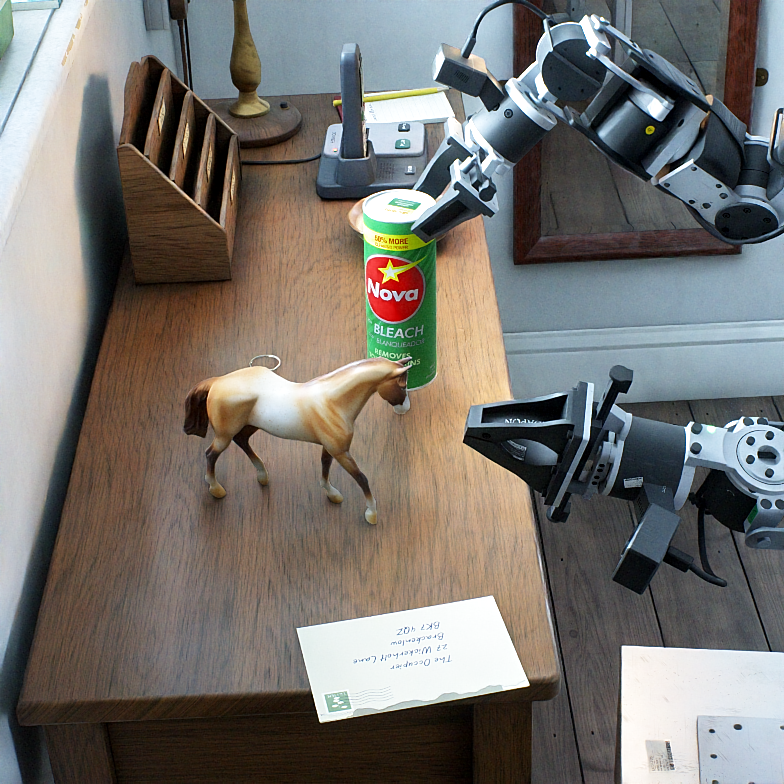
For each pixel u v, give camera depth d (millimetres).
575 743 2308
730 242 1497
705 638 2483
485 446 1099
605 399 1048
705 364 2999
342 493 1473
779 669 1729
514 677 1258
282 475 1500
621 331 2971
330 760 1348
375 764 1352
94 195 1844
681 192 1469
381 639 1302
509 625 1313
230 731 1328
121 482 1501
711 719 1657
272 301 1775
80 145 1771
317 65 2691
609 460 1073
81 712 1261
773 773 1591
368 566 1383
